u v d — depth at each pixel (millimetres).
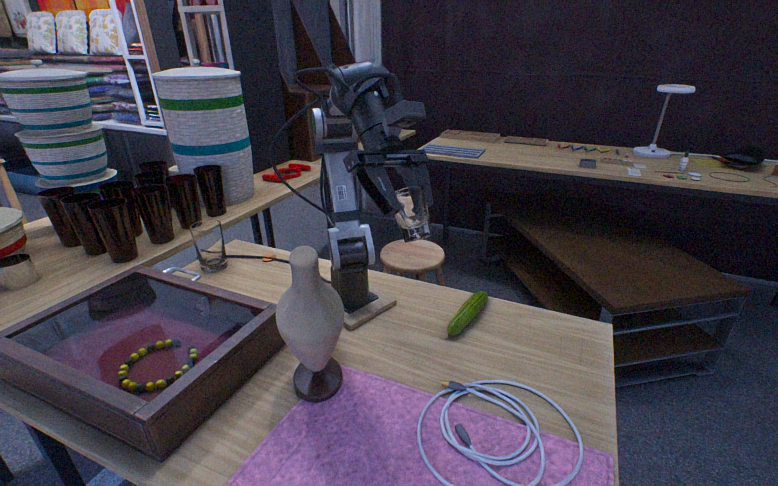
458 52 2623
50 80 1099
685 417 1589
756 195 1632
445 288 1034
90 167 1233
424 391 730
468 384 731
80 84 1174
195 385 639
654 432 1528
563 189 2706
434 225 3188
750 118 2176
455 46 2616
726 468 1400
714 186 1676
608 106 2415
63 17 3357
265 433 652
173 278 905
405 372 772
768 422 1569
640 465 1409
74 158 1190
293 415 678
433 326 896
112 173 1320
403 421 668
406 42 2724
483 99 2677
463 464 600
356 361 798
